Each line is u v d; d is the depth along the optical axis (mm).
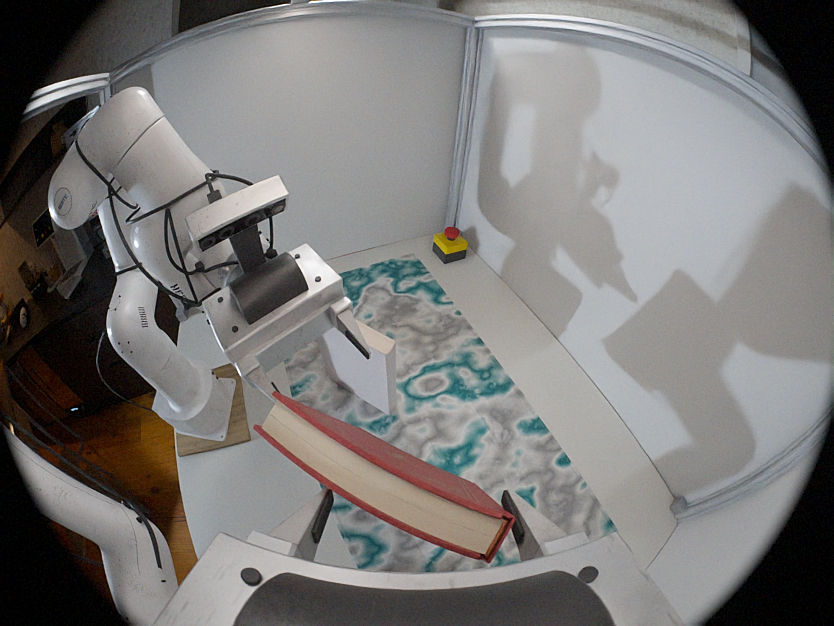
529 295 639
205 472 324
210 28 216
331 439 122
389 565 272
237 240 204
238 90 354
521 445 417
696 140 190
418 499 104
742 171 137
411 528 95
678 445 299
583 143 376
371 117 530
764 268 140
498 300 663
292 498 331
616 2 187
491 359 543
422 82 513
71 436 635
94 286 641
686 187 236
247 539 61
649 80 209
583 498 335
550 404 473
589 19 210
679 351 305
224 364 486
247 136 430
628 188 332
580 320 510
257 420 417
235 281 206
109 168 118
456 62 500
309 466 114
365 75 454
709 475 214
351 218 688
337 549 283
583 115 350
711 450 224
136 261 142
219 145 409
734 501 123
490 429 440
